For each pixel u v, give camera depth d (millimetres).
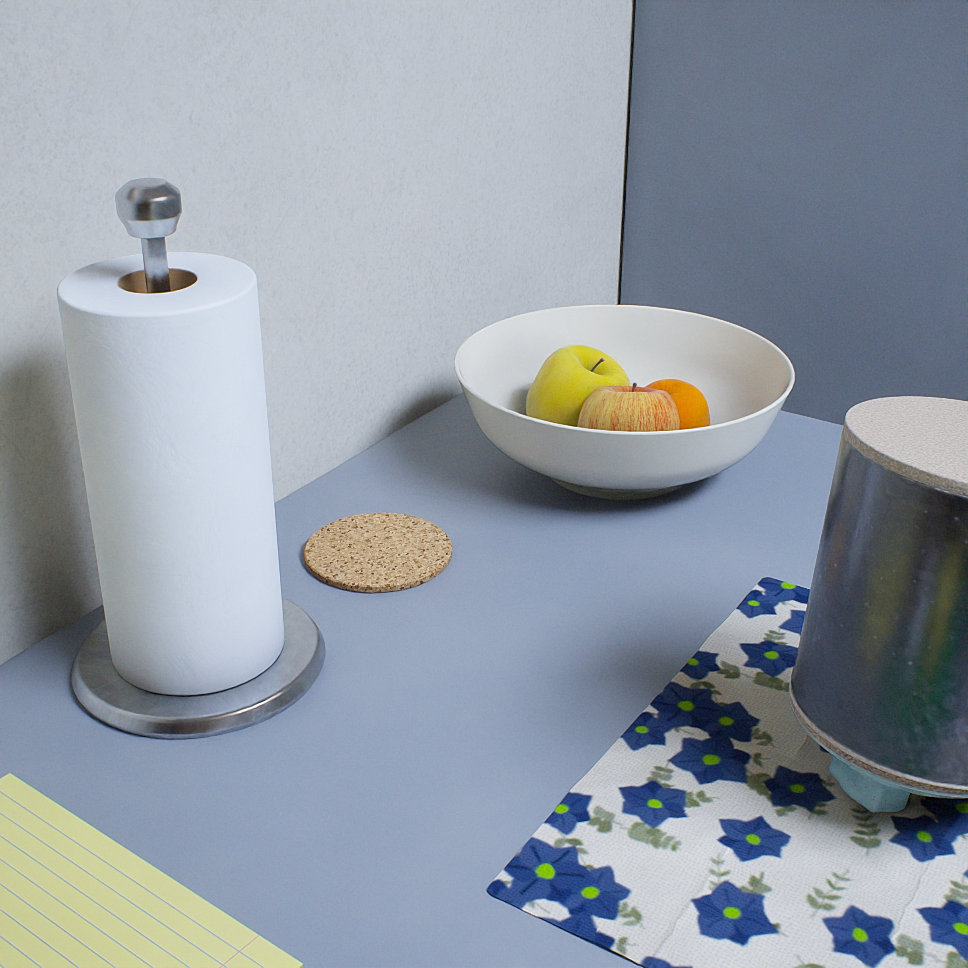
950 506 580
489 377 1053
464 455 1049
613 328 1106
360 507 972
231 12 837
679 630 832
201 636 732
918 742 619
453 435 1081
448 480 1011
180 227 848
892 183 1192
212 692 751
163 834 668
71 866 637
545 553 915
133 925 604
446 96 1052
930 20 1122
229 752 725
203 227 865
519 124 1152
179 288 711
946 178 1164
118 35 769
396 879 641
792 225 1258
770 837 665
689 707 760
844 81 1180
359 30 944
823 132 1208
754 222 1278
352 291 1015
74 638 821
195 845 661
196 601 722
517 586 877
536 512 967
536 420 903
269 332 946
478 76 1082
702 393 1027
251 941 596
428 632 829
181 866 648
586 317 1103
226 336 670
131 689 754
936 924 613
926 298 1215
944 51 1125
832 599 639
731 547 923
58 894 620
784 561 906
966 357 1215
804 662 667
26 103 728
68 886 625
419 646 815
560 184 1237
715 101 1253
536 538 933
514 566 899
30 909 612
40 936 598
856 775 675
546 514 964
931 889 634
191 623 727
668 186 1313
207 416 679
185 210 848
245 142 877
